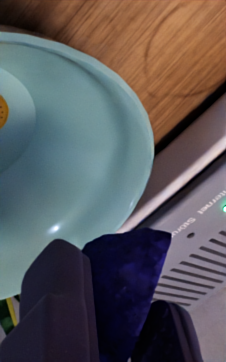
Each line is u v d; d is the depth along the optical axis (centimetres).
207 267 28.9
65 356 8.9
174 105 22.2
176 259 26.4
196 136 22.3
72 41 17.4
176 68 20.4
